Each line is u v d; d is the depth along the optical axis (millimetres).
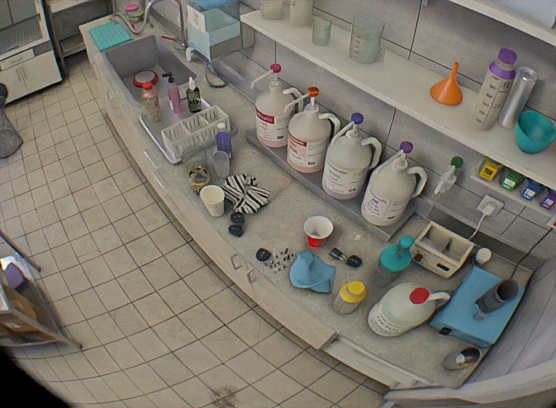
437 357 575
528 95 720
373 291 866
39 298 787
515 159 668
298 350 1154
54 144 2189
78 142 2299
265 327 1286
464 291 756
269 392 847
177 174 1265
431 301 655
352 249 1032
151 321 1147
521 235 871
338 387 903
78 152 2203
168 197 1658
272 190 1263
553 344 278
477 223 1007
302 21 1235
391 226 1085
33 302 729
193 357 992
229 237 1037
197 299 1387
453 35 924
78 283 1182
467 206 1026
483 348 559
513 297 588
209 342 1121
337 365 1058
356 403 778
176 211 1558
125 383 617
